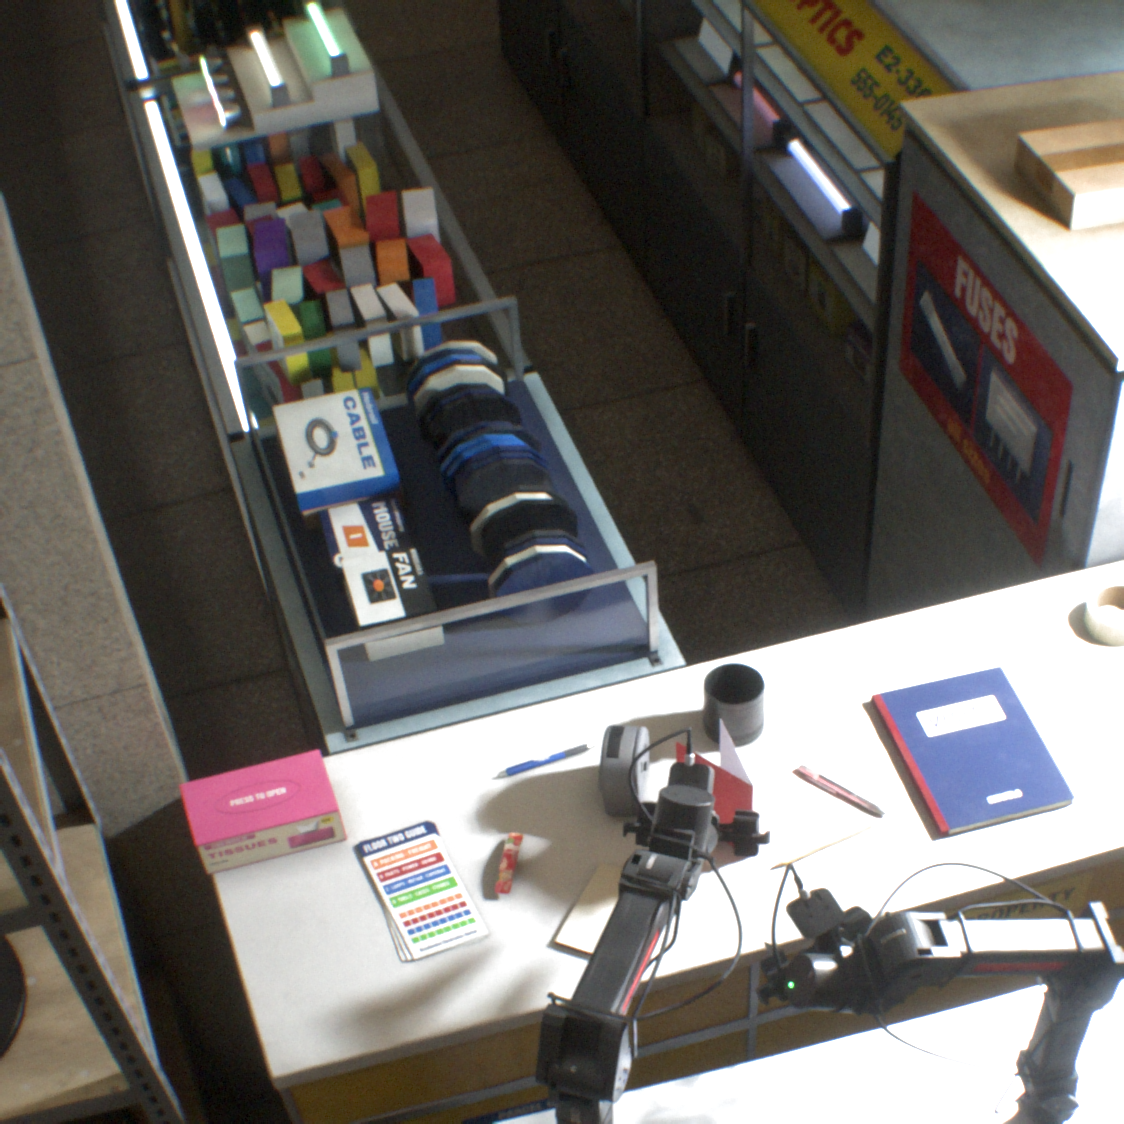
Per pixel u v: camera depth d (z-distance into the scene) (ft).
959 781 8.863
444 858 8.709
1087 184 9.070
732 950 8.392
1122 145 9.290
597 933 8.431
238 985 10.411
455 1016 8.215
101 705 8.354
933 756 8.956
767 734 9.124
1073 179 9.096
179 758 9.331
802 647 9.453
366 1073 8.373
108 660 8.149
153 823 9.104
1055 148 9.270
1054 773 8.878
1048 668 9.338
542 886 8.622
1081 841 8.699
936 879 8.594
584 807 8.886
